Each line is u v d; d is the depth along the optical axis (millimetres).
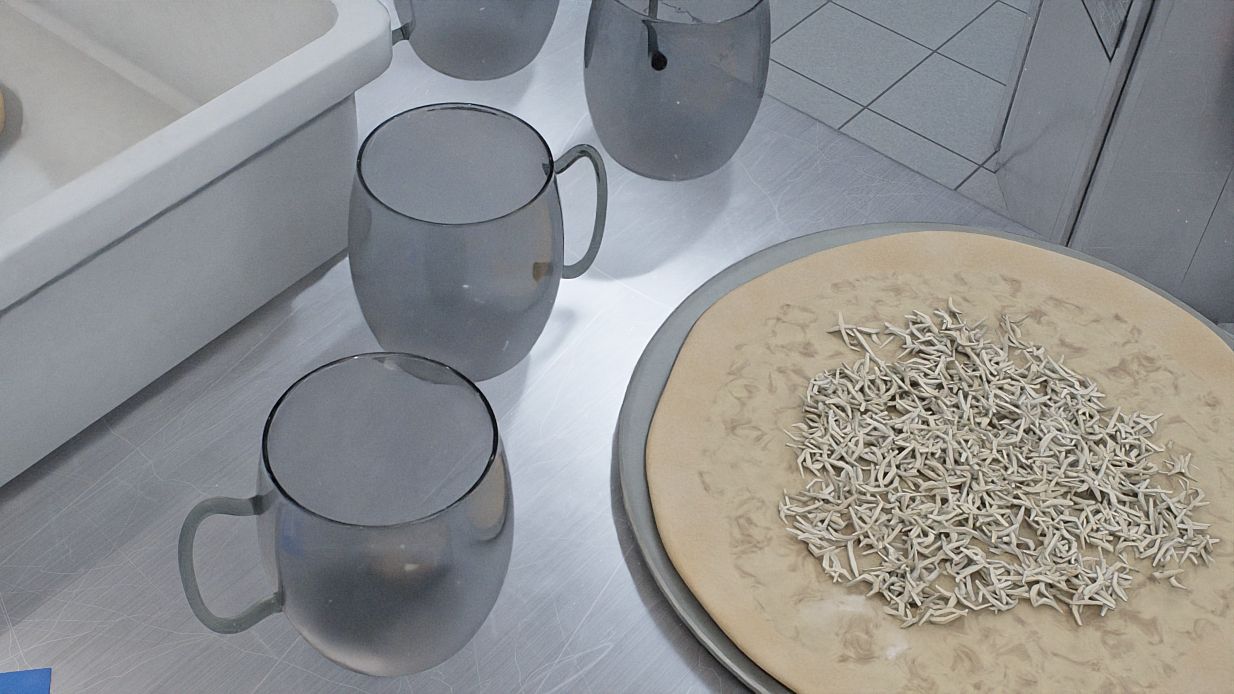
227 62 735
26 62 795
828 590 597
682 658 584
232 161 610
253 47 714
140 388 652
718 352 681
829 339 690
